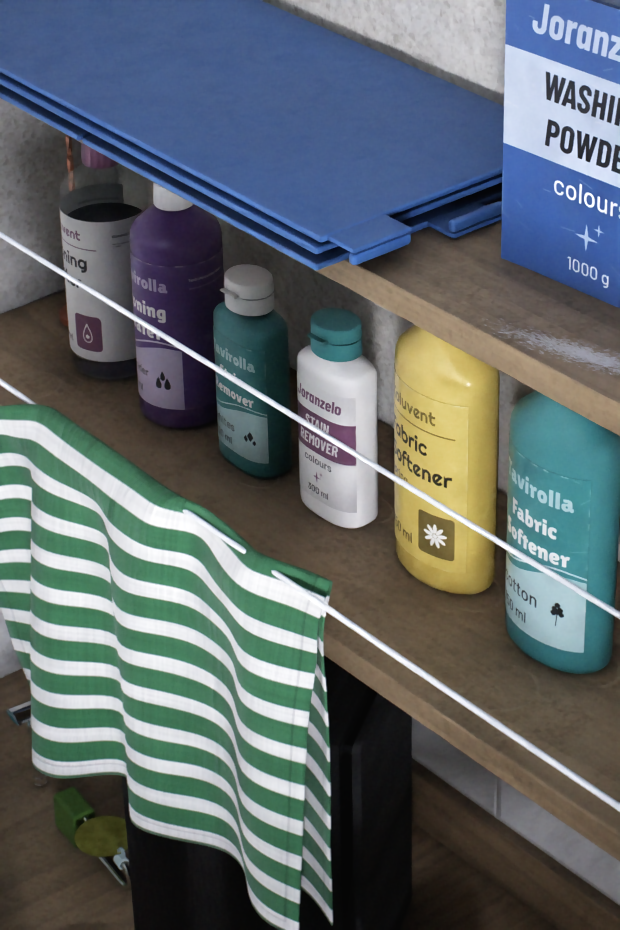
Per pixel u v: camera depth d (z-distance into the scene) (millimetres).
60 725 1451
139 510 1328
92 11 1875
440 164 1620
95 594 1412
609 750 1590
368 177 1600
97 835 2036
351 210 1555
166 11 1875
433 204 1582
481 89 1751
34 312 2141
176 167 1630
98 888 2031
